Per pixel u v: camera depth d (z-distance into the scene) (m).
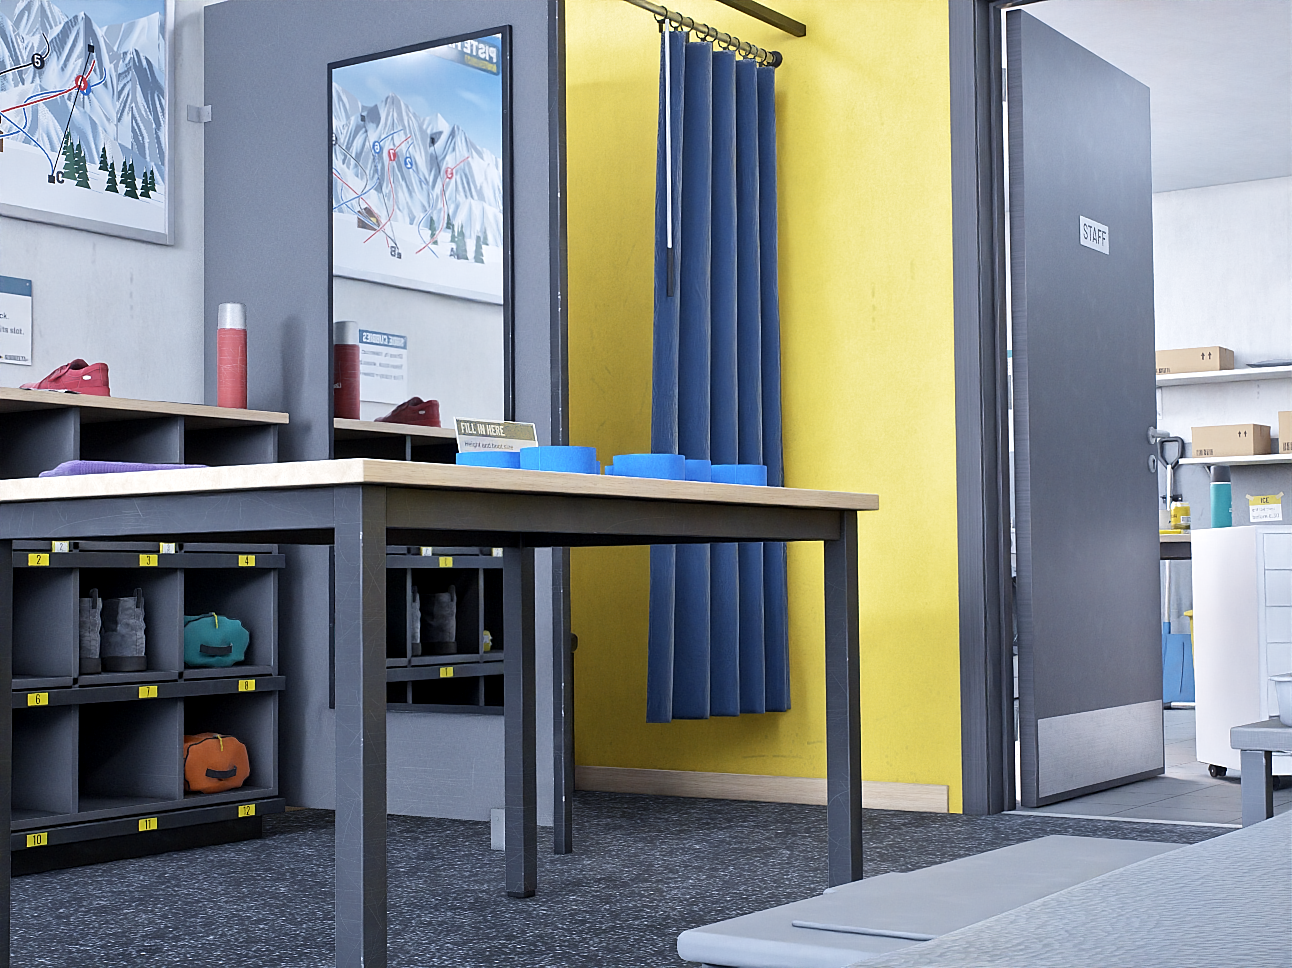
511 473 2.526
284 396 4.805
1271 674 5.432
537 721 4.333
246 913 3.554
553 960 3.074
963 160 5.011
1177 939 0.493
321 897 3.727
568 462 2.855
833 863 3.314
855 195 5.200
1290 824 0.733
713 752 5.393
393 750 4.568
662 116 4.870
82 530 2.625
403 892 3.777
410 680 4.524
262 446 4.676
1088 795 5.356
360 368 4.644
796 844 4.411
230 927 3.408
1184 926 0.511
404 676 4.535
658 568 4.788
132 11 4.822
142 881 3.960
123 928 3.412
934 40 5.085
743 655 5.082
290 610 4.769
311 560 4.735
